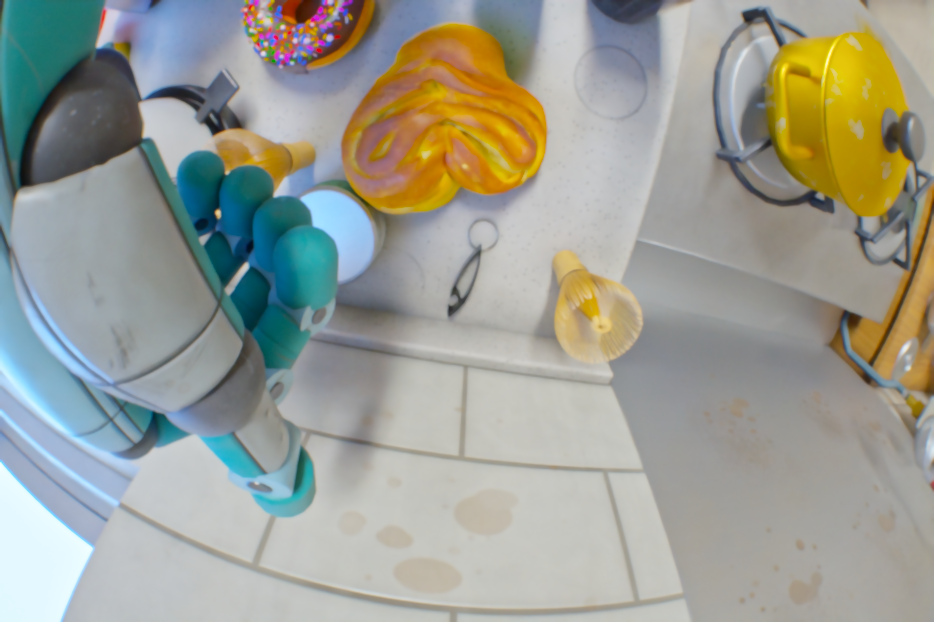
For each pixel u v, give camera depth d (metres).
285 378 0.118
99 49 0.137
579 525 0.194
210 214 0.112
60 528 0.148
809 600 0.124
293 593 0.132
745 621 0.125
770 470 0.239
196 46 0.223
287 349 0.114
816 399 0.348
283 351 0.113
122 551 0.110
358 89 0.256
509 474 0.224
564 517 0.199
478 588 0.154
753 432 0.283
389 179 0.246
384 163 0.240
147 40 0.209
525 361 0.317
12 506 0.123
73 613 0.062
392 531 0.176
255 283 0.120
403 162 0.240
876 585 0.107
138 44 0.209
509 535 0.185
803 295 0.486
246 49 0.231
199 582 0.118
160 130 0.190
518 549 0.177
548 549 0.179
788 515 0.194
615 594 0.154
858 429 0.295
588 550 0.179
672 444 0.262
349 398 0.258
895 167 0.148
